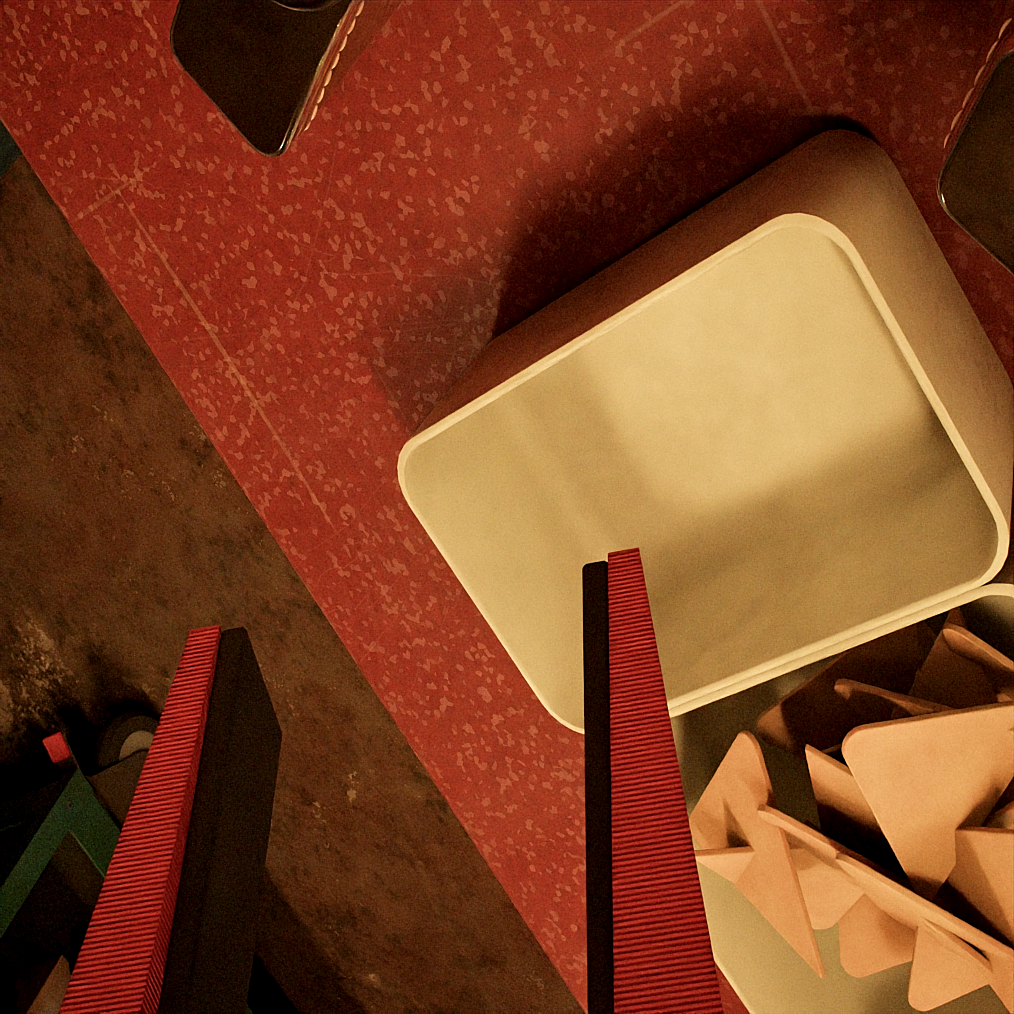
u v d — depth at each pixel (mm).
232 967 119
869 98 346
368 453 455
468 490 410
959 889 385
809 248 367
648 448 412
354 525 471
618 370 404
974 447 333
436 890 2162
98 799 2076
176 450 1939
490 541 412
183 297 453
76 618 2179
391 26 384
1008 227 216
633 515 425
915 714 380
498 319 414
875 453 386
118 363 1904
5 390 2007
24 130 446
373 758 2078
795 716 414
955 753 367
